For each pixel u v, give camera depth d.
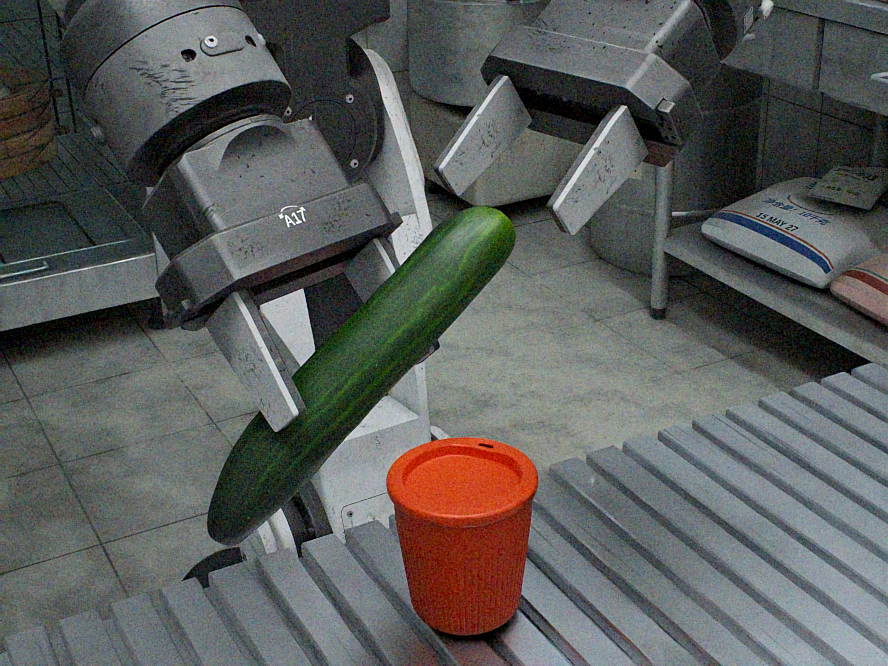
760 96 3.063
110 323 3.002
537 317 2.958
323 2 0.969
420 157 3.643
